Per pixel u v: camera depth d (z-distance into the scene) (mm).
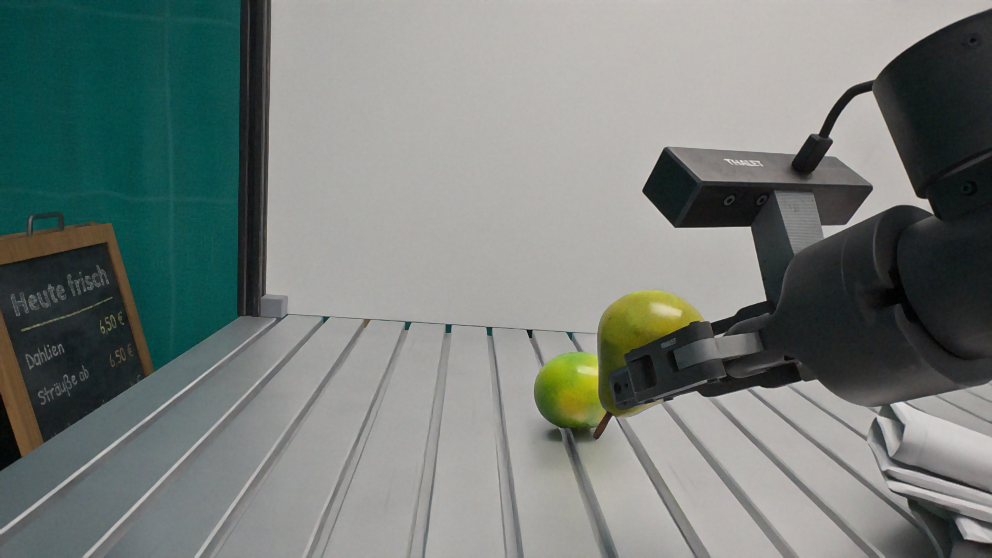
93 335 1378
